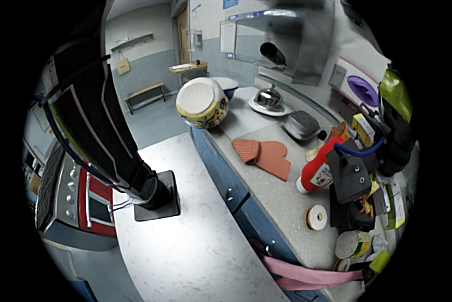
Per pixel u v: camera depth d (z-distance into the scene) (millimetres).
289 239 163
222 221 259
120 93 1754
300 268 124
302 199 213
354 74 112
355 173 60
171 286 134
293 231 171
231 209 586
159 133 1666
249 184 242
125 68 1391
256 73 571
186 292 129
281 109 381
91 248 327
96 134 67
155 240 212
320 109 352
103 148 80
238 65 654
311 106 381
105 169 85
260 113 418
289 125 312
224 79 405
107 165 88
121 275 398
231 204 533
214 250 212
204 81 243
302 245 148
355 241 70
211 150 451
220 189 613
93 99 50
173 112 2047
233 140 300
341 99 234
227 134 334
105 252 505
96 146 68
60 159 238
